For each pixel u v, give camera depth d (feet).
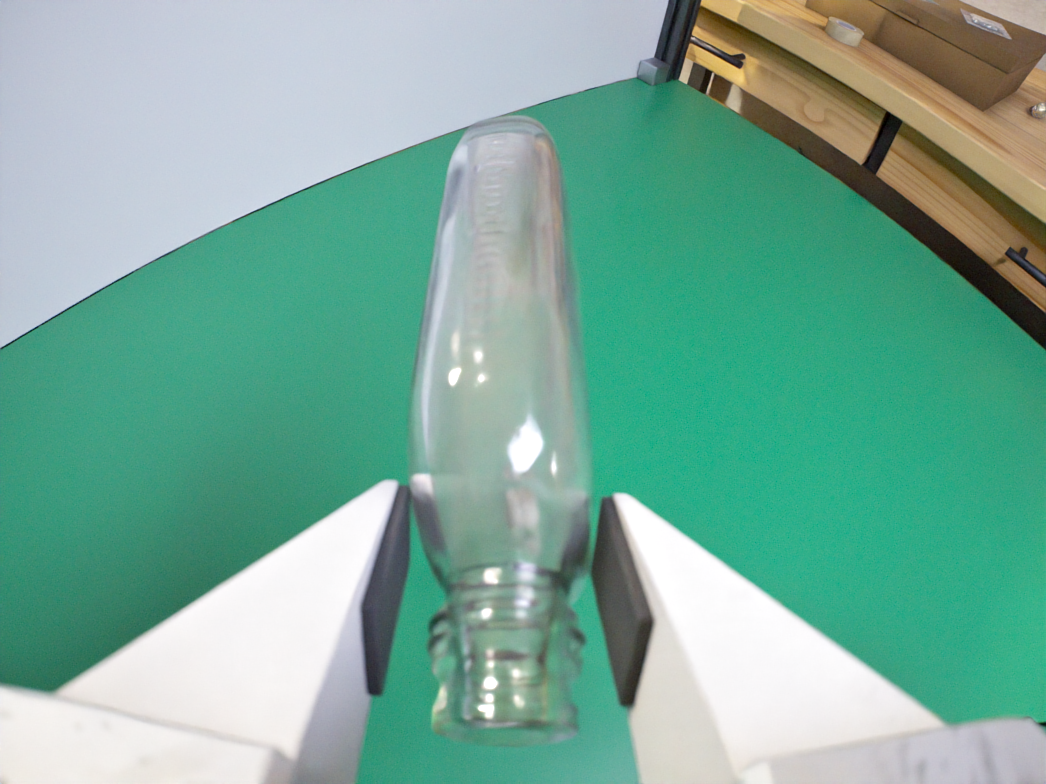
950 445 1.500
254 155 1.559
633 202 1.910
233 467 1.221
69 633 0.953
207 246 1.586
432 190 1.822
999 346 1.804
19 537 1.038
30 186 1.124
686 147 2.174
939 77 2.184
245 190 1.617
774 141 2.336
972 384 1.662
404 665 1.043
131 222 1.404
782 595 1.200
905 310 1.813
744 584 0.241
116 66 1.100
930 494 1.393
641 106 2.325
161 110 1.260
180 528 1.125
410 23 1.595
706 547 1.249
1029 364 1.780
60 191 1.190
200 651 0.170
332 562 0.237
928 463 1.452
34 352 1.309
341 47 1.504
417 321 1.510
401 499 0.311
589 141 2.099
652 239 1.810
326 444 1.283
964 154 1.931
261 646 0.179
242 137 1.490
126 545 1.081
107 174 1.261
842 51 2.132
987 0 2.918
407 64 1.700
